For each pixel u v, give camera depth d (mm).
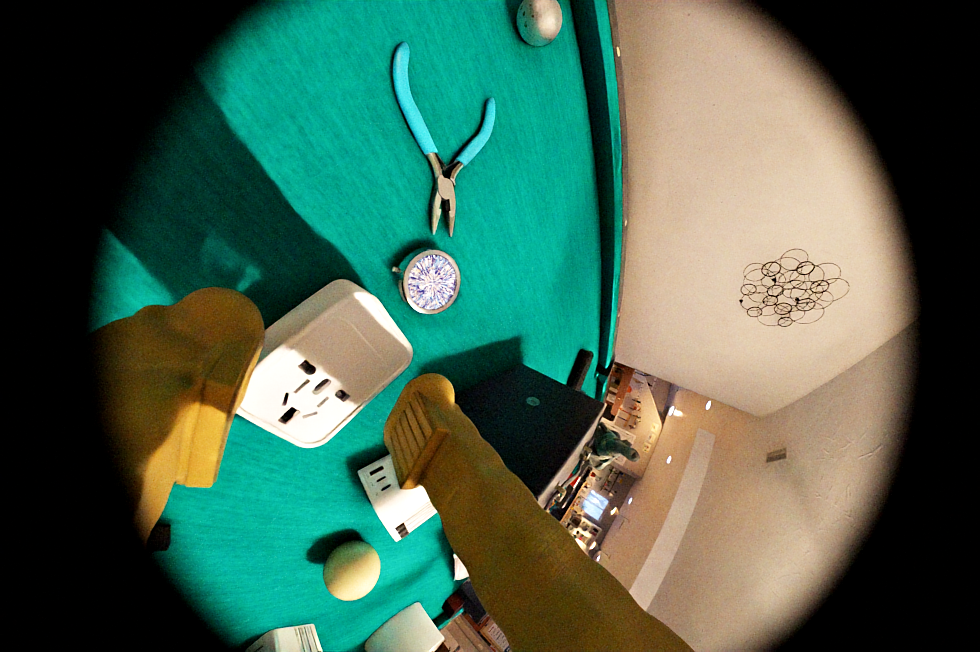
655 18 407
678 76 528
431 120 112
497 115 145
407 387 95
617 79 200
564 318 380
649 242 1228
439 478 68
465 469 65
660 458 4436
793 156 451
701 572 1131
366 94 80
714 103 523
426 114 108
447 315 183
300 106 62
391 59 78
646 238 1223
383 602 236
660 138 766
